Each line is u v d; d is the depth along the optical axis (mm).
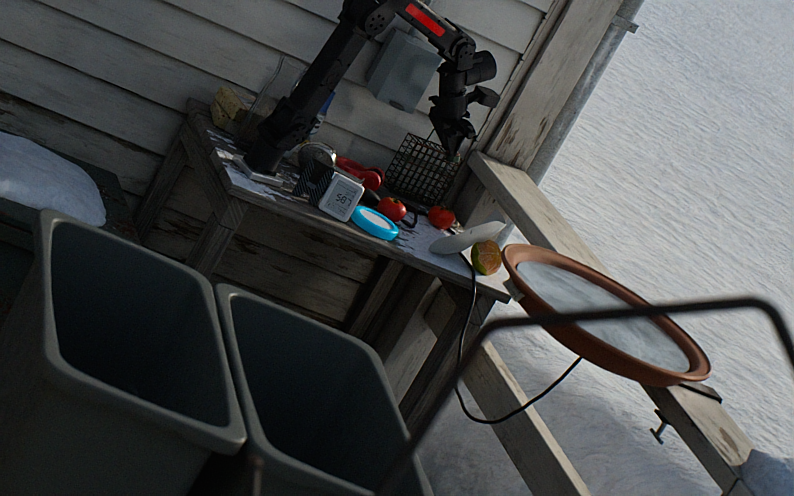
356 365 2750
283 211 3576
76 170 3710
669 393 3130
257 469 1372
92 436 2251
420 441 1265
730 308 1105
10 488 2280
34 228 2619
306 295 4194
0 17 3843
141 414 2224
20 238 3433
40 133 3950
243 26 3936
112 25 3889
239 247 4128
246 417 2332
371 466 2567
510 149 4121
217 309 2642
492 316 4551
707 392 3211
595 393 4226
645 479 3801
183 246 4099
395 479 1273
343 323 4248
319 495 2297
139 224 4025
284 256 4159
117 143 3994
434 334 4062
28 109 3932
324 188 3642
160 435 2256
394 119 4078
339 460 2675
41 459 2263
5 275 3480
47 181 3553
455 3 4001
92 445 2255
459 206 4127
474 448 4133
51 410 2245
